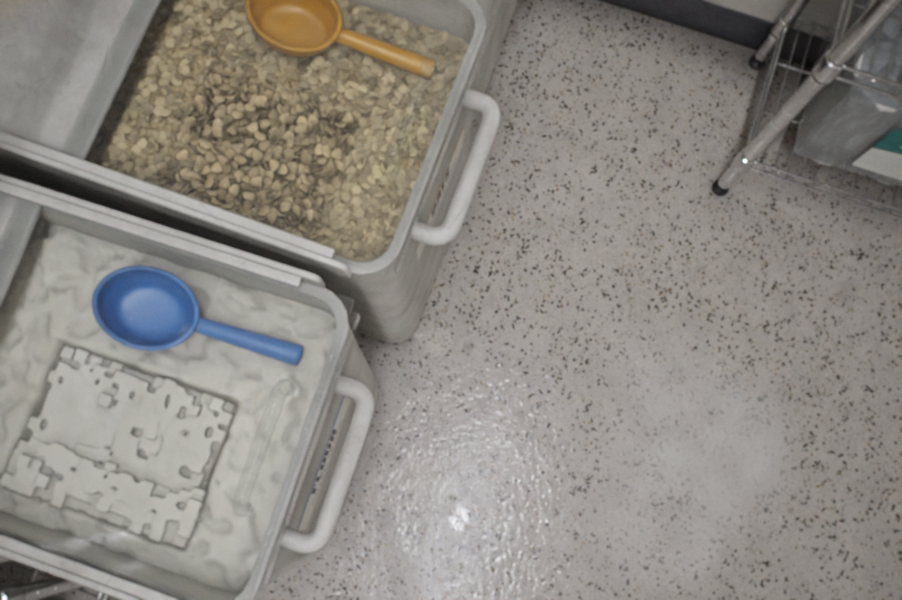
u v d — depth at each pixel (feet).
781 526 4.937
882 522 4.937
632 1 5.481
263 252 3.267
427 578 4.892
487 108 3.264
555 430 5.054
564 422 5.063
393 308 3.770
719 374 5.114
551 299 5.209
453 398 5.094
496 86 5.485
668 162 5.378
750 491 4.978
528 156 5.390
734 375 5.112
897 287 5.213
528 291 5.219
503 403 5.087
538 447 5.035
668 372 5.118
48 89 3.022
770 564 4.896
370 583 4.888
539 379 5.114
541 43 5.543
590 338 5.161
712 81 5.485
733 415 5.065
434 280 5.236
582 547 4.921
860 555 4.902
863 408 5.069
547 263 5.253
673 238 5.281
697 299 5.204
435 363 5.136
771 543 4.919
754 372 5.115
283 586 4.887
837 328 5.165
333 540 4.936
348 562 4.911
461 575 4.894
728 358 5.132
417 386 5.109
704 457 5.018
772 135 4.418
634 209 5.319
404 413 5.078
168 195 2.882
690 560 4.903
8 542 2.660
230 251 2.836
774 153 5.387
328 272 3.174
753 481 4.989
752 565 4.895
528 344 5.155
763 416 5.063
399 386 5.110
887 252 5.257
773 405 5.075
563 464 5.015
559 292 5.217
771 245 5.269
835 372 5.112
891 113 4.073
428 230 3.168
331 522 2.970
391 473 5.010
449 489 4.990
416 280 3.919
